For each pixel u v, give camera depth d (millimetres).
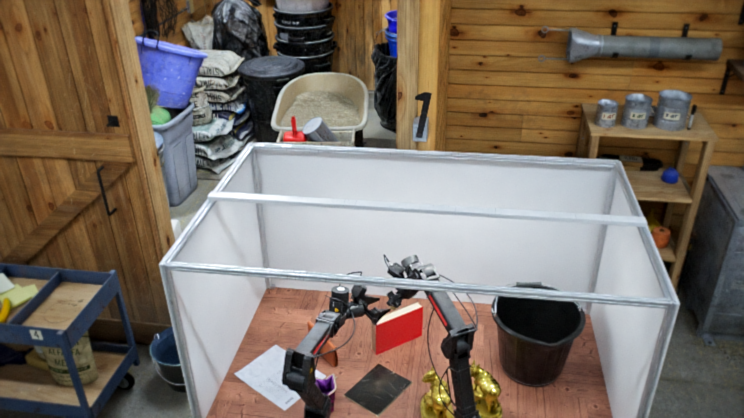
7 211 3328
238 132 5897
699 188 3398
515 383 2415
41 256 3447
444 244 2702
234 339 2550
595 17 3456
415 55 2632
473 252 2701
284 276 1834
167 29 5598
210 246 2243
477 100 3788
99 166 3097
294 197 2172
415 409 2314
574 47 3368
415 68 2659
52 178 3178
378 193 2626
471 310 2785
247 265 2654
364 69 6573
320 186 2650
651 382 1832
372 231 2722
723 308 3505
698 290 3699
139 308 3524
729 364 3472
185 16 5925
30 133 3043
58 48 2821
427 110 2654
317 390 2066
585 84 3642
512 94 3737
